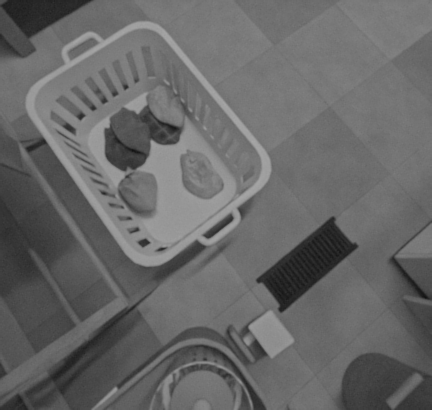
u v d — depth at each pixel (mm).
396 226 881
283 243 861
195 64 969
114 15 997
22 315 802
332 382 791
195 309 818
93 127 899
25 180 876
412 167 919
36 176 534
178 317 812
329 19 1018
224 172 890
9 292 812
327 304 830
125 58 778
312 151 920
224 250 852
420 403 537
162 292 824
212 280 834
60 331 796
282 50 989
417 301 777
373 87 971
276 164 908
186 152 899
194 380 608
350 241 863
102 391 771
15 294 812
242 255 850
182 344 563
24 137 831
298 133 931
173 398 602
